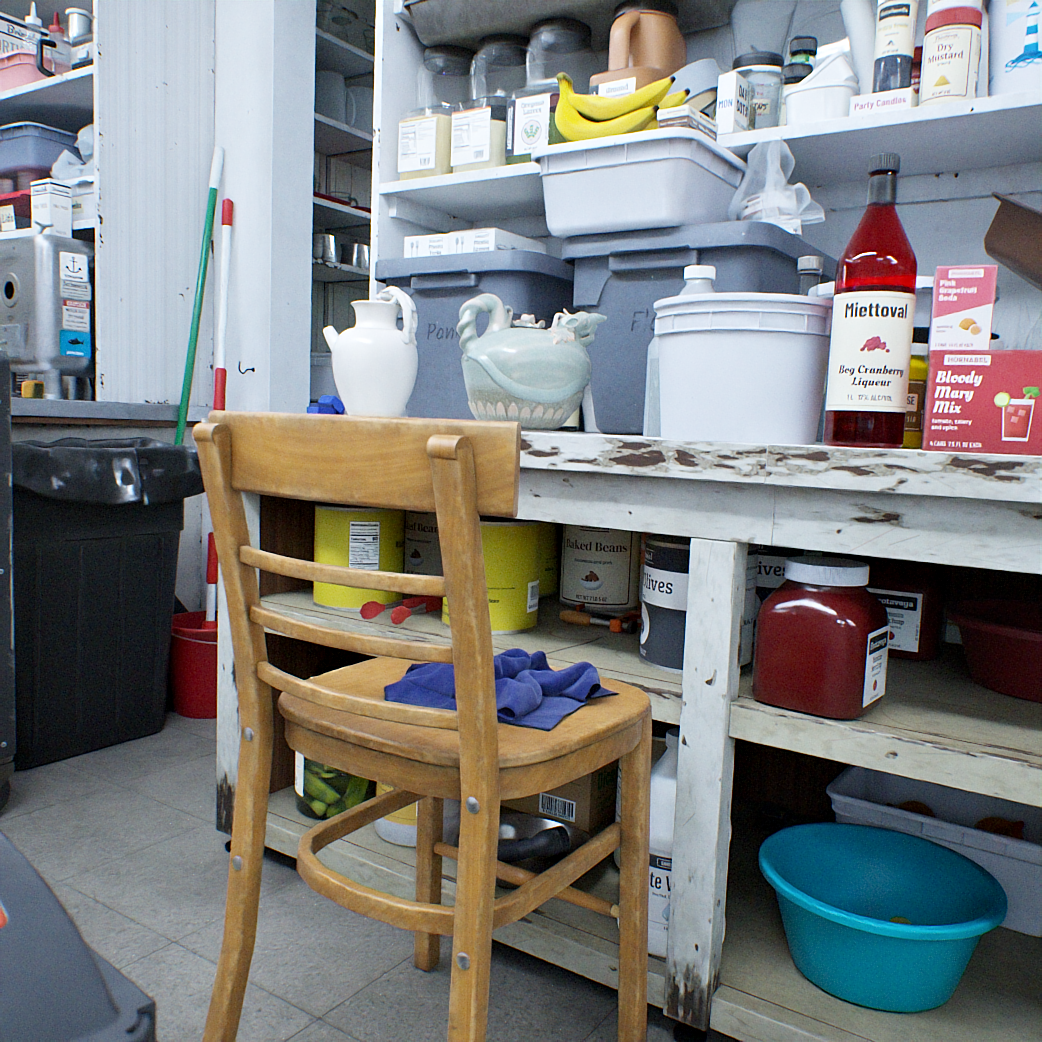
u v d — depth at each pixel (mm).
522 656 1143
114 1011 552
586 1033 1255
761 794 1853
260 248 2558
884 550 1050
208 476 982
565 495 1275
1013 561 979
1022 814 1571
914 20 1374
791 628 1134
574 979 1375
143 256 2480
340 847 1590
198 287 2581
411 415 1872
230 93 2584
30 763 2077
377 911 974
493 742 875
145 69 2437
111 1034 537
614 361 1532
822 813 1749
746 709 1164
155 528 2244
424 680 1091
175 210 2547
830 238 1725
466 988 886
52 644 2077
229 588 1019
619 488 1228
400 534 1671
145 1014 564
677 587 1291
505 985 1355
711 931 1199
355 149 3507
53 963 554
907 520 1034
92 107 2619
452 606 842
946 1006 1213
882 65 1385
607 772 1731
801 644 1128
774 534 1118
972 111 1308
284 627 958
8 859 620
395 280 1828
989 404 976
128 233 2439
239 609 1018
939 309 1006
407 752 933
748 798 1869
